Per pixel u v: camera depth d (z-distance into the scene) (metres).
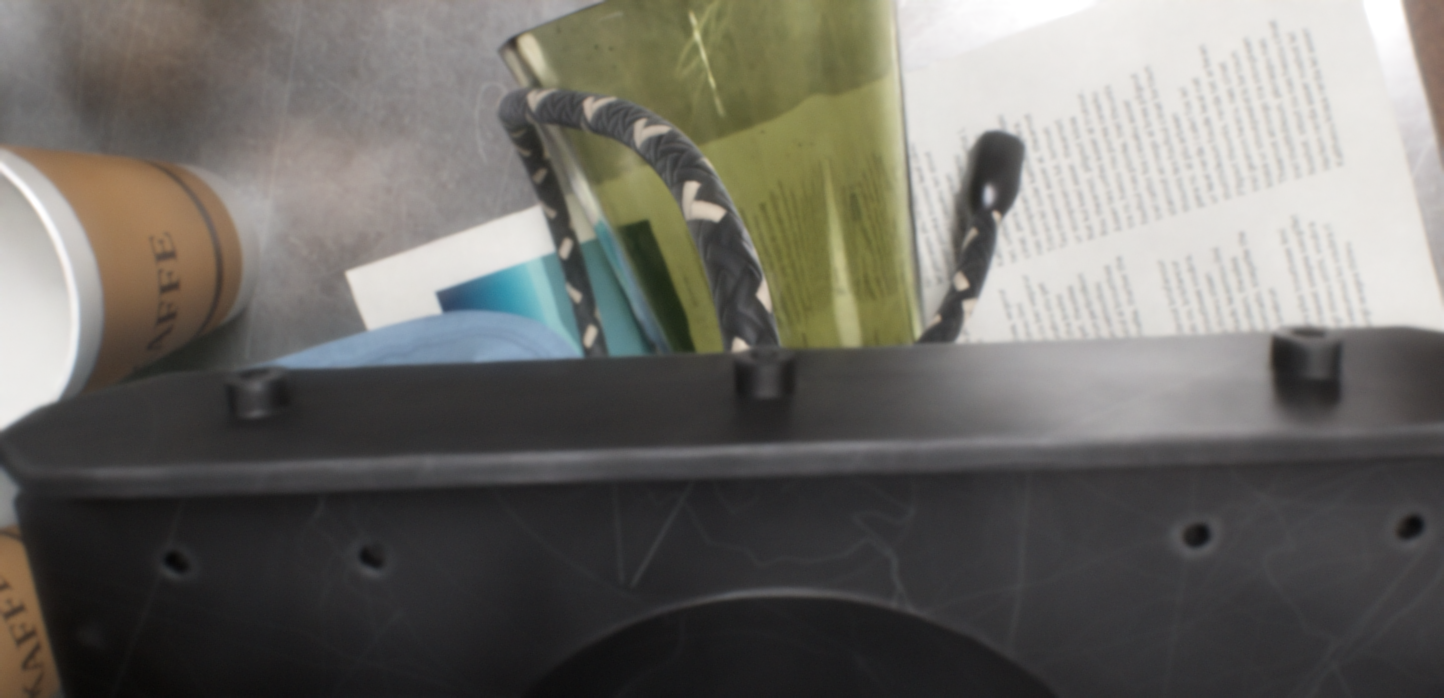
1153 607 0.085
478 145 0.353
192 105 0.377
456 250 0.362
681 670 0.078
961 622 0.086
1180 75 0.297
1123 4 0.297
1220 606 0.084
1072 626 0.085
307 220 0.374
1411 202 0.289
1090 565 0.084
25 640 0.376
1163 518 0.082
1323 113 0.290
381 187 0.365
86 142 0.391
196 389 0.091
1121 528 0.083
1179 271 0.307
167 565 0.088
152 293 0.323
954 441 0.072
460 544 0.086
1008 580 0.085
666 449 0.073
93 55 0.383
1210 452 0.071
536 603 0.087
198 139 0.379
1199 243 0.305
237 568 0.088
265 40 0.365
